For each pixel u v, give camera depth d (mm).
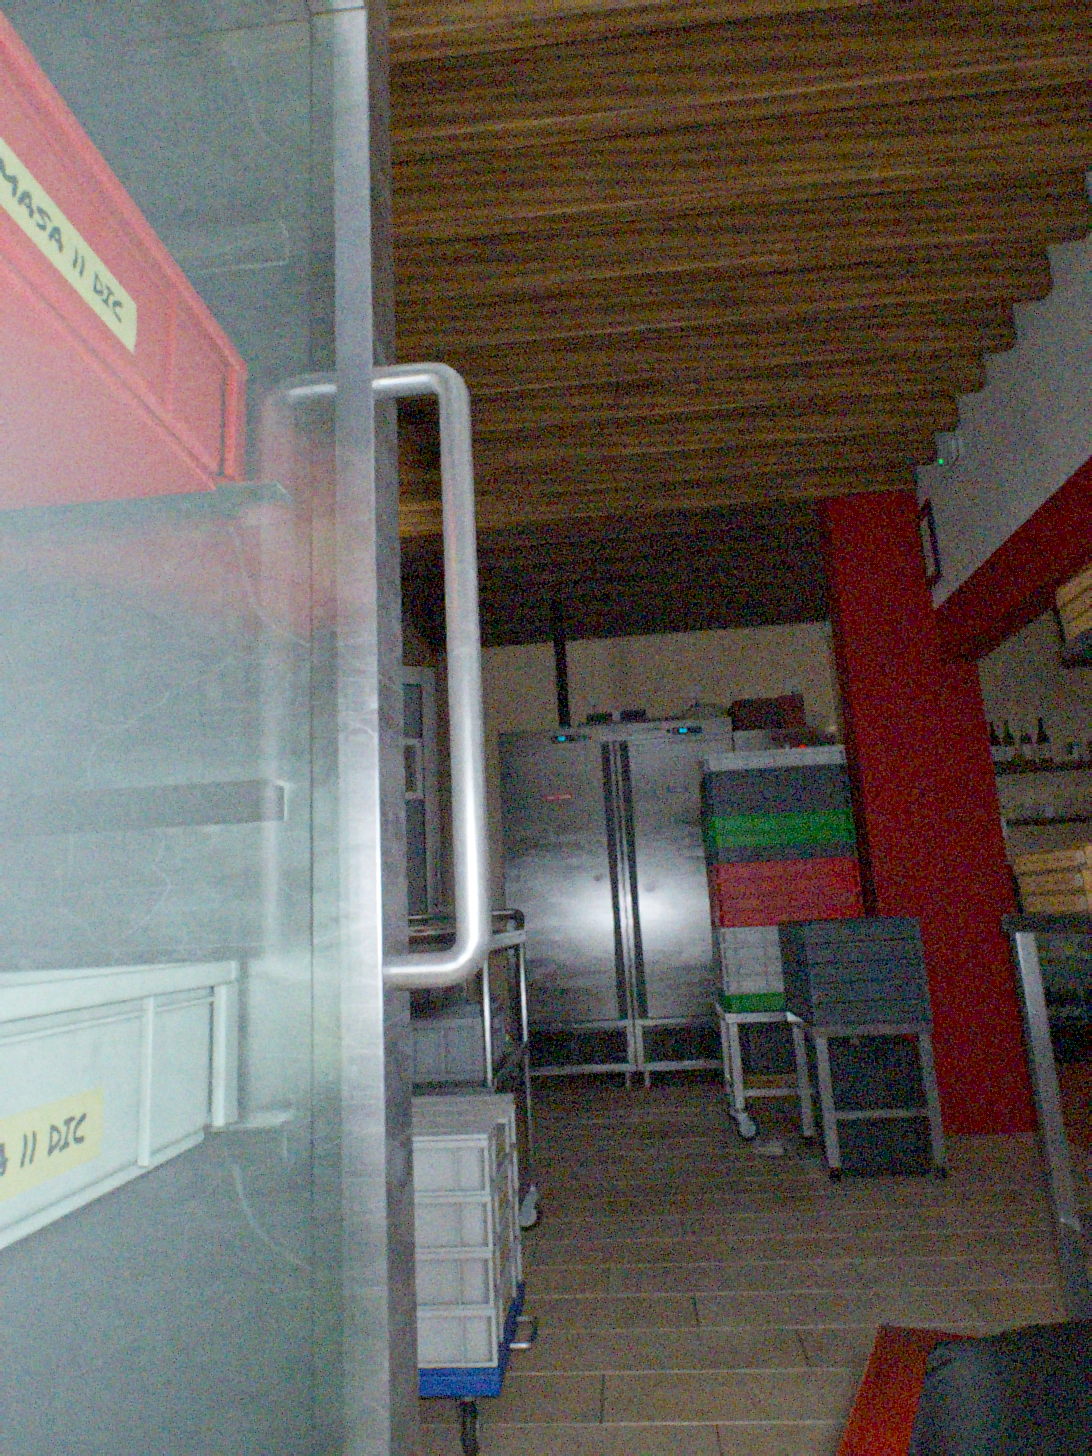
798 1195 3035
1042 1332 603
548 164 2481
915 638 4105
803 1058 3659
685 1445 1649
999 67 2087
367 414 618
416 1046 2258
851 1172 3190
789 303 2926
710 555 5087
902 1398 630
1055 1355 558
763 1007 3865
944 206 2653
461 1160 1687
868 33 2133
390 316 695
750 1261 2492
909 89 2131
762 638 6261
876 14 2141
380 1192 520
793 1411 1741
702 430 3768
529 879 5290
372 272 645
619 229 2735
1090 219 2604
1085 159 2365
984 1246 2507
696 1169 3404
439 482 4118
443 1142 1689
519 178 2481
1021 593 3242
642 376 3223
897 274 2912
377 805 565
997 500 3384
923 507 4103
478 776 586
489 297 2775
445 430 634
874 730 4041
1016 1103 3697
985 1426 517
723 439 3752
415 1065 2249
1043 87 2391
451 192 2492
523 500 4132
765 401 3450
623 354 3245
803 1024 3395
